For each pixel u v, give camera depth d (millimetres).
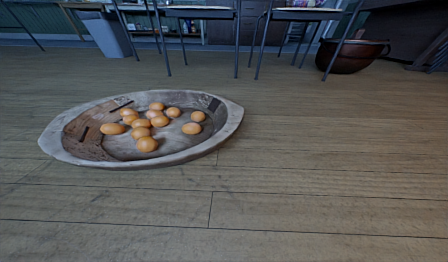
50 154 267
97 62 1388
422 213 275
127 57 1654
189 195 296
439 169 366
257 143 437
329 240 237
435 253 225
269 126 516
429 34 1410
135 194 295
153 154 358
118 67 1231
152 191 302
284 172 349
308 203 287
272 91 815
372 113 615
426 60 1281
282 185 319
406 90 875
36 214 261
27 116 540
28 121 512
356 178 338
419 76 1174
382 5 1619
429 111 642
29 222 250
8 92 729
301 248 227
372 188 317
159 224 251
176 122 484
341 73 1156
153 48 2443
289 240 235
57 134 315
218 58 1719
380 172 354
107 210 269
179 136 421
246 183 322
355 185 323
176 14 827
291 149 417
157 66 1293
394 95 800
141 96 539
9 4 3136
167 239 233
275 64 1478
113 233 239
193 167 356
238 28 819
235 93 778
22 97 681
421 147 436
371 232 247
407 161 387
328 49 1068
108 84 860
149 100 552
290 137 464
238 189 309
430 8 1413
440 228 254
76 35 3529
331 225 255
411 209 281
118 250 221
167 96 566
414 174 351
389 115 603
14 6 3158
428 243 236
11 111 569
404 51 1607
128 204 278
